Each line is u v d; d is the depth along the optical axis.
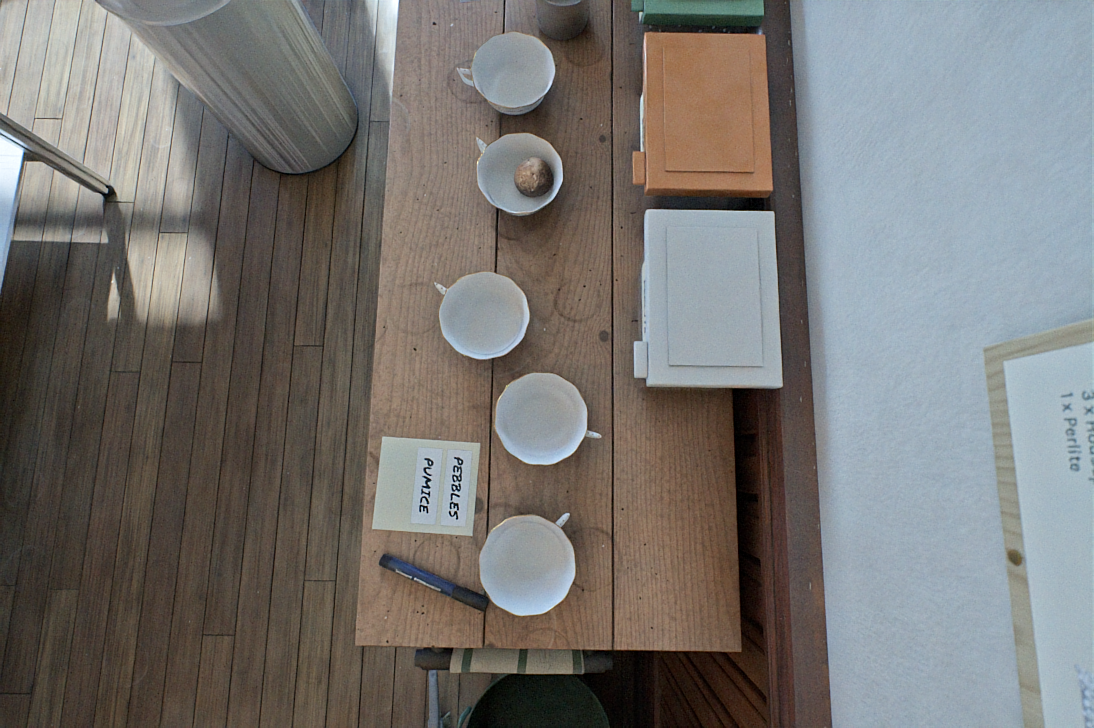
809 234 0.553
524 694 1.346
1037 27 0.296
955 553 0.349
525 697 1.345
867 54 0.456
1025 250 0.301
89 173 1.465
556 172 0.664
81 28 1.629
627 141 0.712
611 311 0.677
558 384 0.625
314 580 1.394
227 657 1.360
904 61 0.408
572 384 0.611
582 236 0.692
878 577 0.429
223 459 1.435
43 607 1.377
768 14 0.609
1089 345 0.254
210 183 1.555
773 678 0.567
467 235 0.691
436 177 0.703
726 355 0.510
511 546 0.624
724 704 0.750
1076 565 0.259
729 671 0.733
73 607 1.377
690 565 0.631
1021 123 0.305
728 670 0.737
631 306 0.678
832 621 0.496
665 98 0.551
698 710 0.871
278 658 1.360
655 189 0.539
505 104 0.710
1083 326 0.258
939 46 0.371
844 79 0.491
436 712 1.278
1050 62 0.288
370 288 1.509
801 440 0.535
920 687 0.379
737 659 0.700
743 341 0.513
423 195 0.699
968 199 0.343
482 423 0.655
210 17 1.031
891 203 0.420
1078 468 0.258
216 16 1.036
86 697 1.345
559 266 0.685
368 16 1.640
